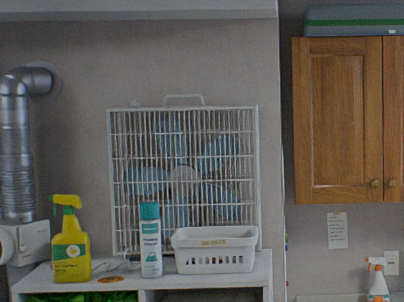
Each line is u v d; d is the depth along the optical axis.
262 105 2.756
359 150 3.179
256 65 2.738
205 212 2.797
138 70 2.723
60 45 2.702
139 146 2.757
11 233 2.583
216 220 2.802
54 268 2.382
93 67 2.716
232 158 2.744
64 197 2.372
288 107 3.459
